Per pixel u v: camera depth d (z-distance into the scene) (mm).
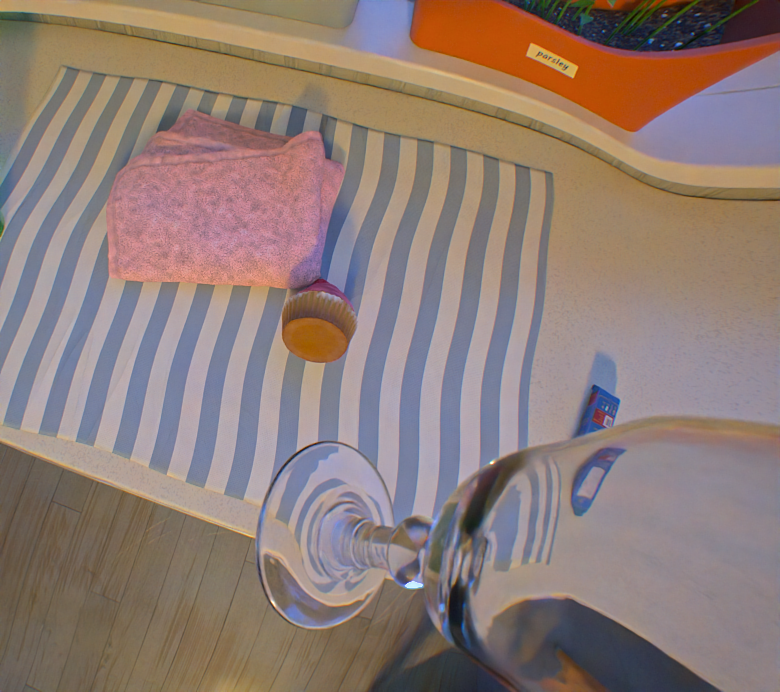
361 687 1055
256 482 427
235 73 587
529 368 448
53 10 496
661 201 503
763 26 340
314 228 468
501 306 471
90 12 486
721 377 429
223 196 492
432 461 426
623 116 380
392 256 494
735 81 409
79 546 1232
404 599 1144
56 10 495
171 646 1133
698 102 404
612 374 439
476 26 380
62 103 584
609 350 448
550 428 428
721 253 476
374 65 441
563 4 377
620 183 513
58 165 553
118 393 461
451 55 424
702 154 384
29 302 498
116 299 494
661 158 385
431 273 486
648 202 503
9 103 591
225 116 565
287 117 559
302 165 489
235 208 486
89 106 580
